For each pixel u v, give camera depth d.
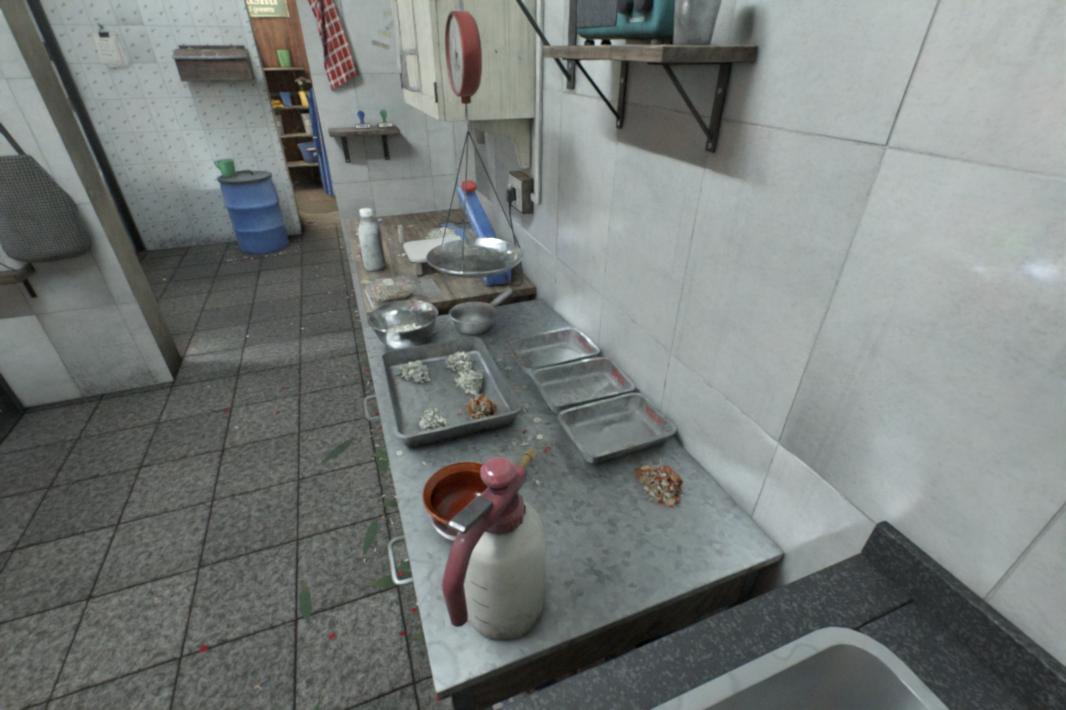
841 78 0.595
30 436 2.150
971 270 0.508
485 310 1.528
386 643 1.405
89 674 1.335
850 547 0.711
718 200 0.825
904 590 0.623
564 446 1.055
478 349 1.371
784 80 0.667
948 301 0.533
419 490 0.949
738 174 0.774
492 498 0.612
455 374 1.285
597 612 0.745
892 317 0.593
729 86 0.758
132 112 3.647
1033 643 0.512
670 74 0.724
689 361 0.984
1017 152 0.457
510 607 0.664
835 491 0.717
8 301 2.094
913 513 0.614
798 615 0.598
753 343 0.813
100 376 2.371
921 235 0.546
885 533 0.632
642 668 0.547
